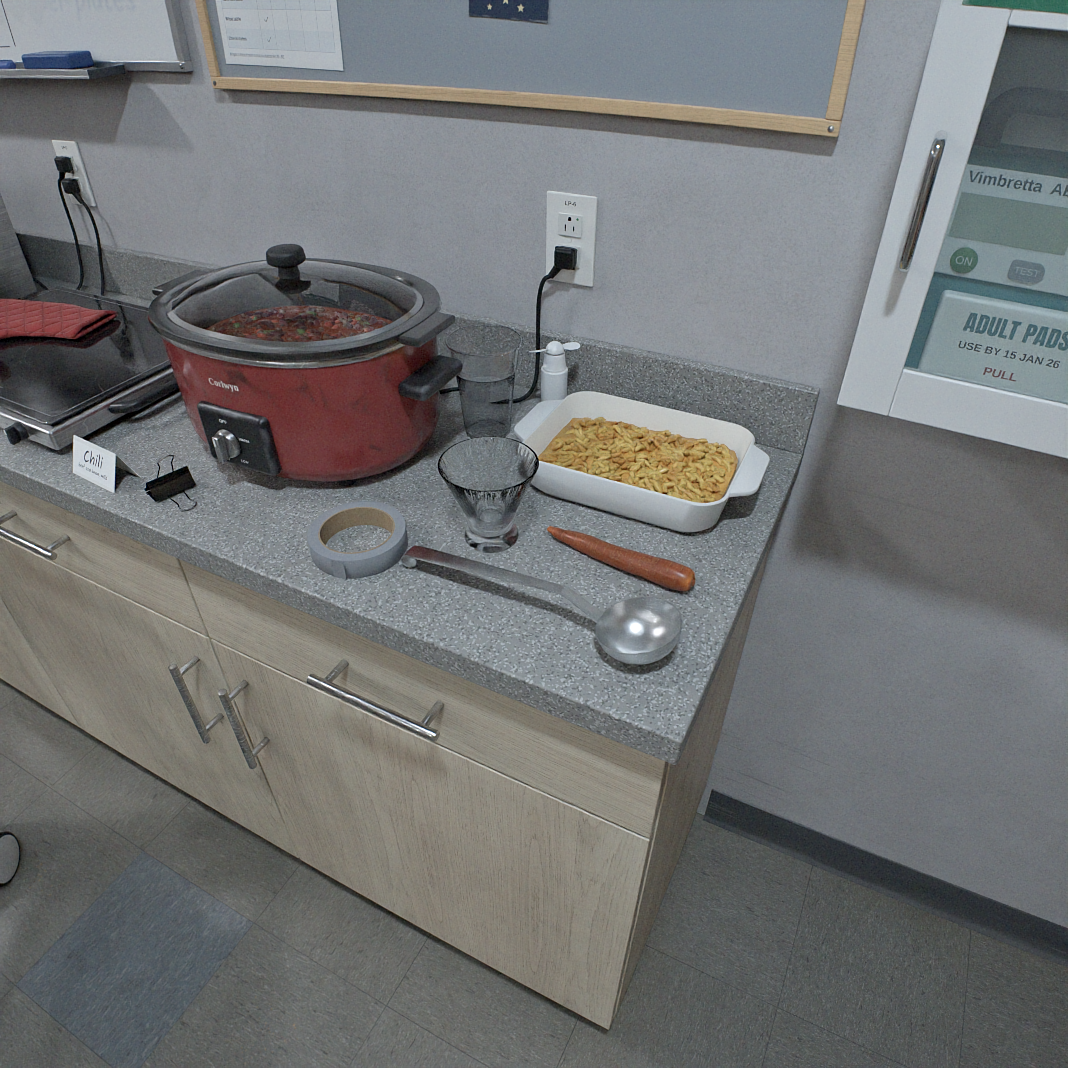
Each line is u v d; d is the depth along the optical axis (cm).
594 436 92.3
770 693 124.7
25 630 135.7
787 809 139.8
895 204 60.7
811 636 113.9
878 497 95.9
